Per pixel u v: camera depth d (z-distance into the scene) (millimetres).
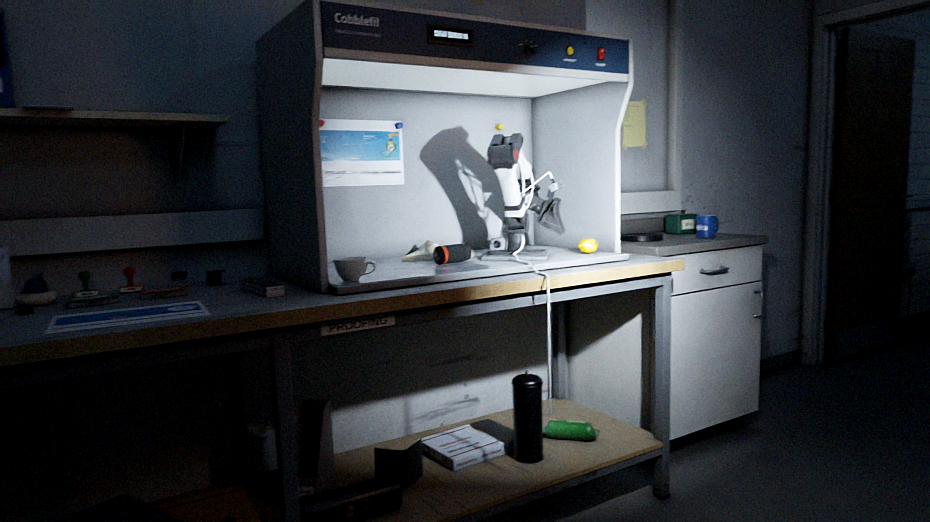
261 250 2153
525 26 1888
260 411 2201
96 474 1952
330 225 2177
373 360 2410
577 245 2419
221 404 2130
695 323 2602
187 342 1410
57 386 1877
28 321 1446
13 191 1780
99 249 1859
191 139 2008
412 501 1910
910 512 2178
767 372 3755
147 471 2028
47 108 1604
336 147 2163
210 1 2001
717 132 3338
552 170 2502
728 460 2619
